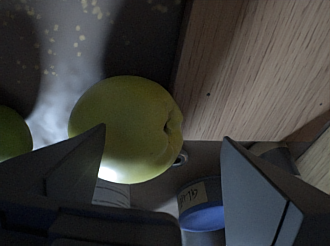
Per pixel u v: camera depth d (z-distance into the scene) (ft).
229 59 0.568
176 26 0.557
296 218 0.212
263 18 0.490
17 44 0.536
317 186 0.934
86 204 0.185
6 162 0.229
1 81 0.608
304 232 0.206
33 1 0.466
